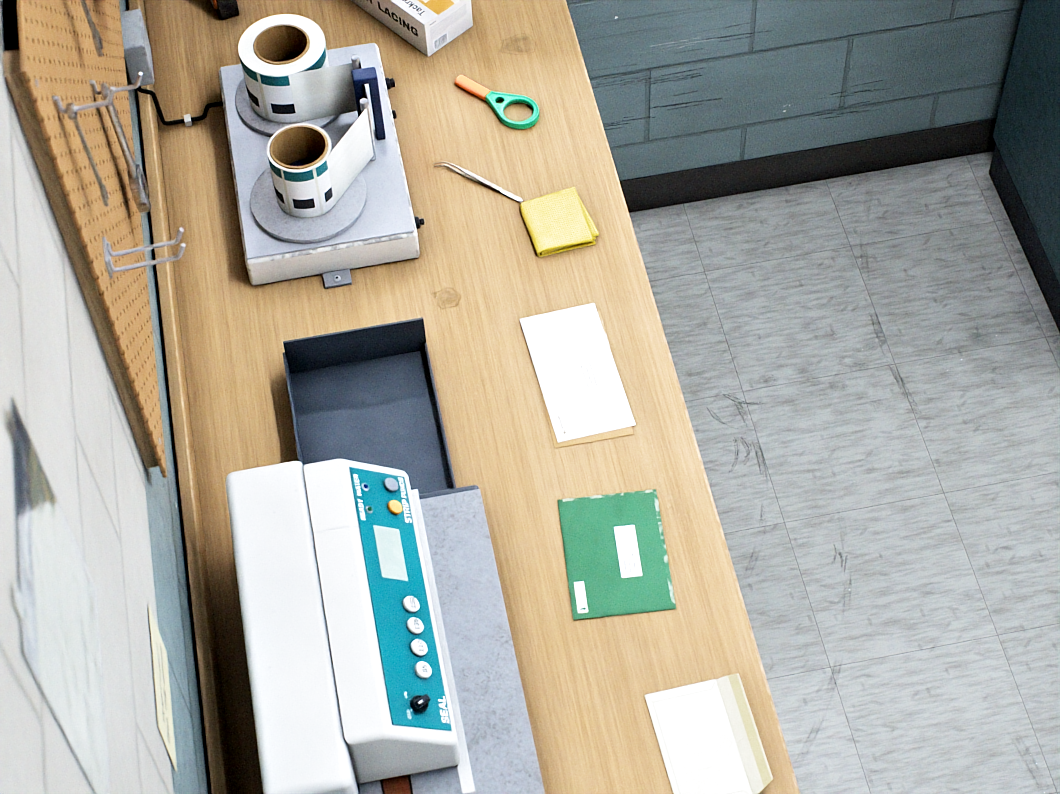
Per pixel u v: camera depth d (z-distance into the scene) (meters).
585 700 2.405
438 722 2.229
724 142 3.876
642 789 2.334
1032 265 3.860
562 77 3.025
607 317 2.749
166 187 2.918
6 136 1.668
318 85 2.835
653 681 2.417
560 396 2.667
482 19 3.105
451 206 2.878
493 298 2.776
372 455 2.621
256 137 2.887
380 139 2.873
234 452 2.636
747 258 3.911
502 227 2.852
